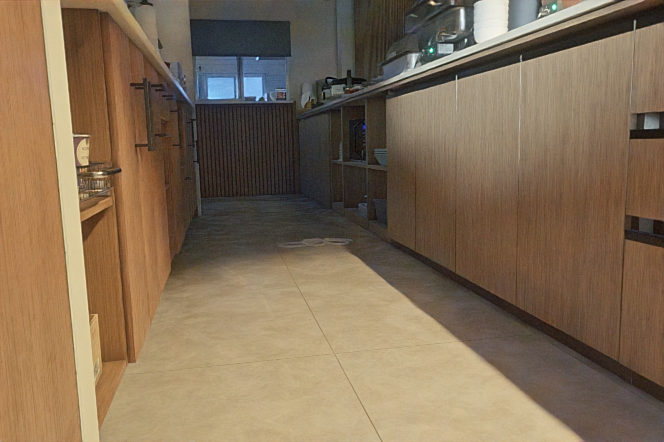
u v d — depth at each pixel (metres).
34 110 0.569
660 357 1.151
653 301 1.160
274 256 2.817
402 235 2.766
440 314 1.813
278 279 2.337
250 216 4.409
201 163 6.026
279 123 6.131
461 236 2.076
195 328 1.740
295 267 2.555
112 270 1.187
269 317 1.829
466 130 1.988
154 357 1.510
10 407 0.469
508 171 1.712
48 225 0.593
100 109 1.140
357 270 2.462
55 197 0.623
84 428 0.694
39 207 0.567
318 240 3.195
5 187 0.482
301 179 6.195
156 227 1.727
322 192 4.929
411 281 2.246
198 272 2.507
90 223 1.166
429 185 2.370
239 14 5.957
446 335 1.618
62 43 0.687
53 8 0.658
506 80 1.697
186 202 3.184
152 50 1.662
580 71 1.352
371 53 5.386
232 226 3.894
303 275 2.396
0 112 0.481
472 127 1.940
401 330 1.670
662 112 1.182
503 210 1.755
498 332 1.633
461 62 1.968
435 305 1.913
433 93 2.274
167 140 2.406
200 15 5.883
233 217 4.375
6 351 0.466
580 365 1.386
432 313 1.826
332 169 4.562
